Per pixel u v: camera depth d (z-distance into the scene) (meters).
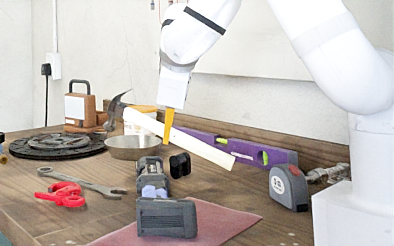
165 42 0.793
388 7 0.851
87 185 0.925
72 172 1.044
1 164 1.129
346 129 0.950
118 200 0.859
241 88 1.187
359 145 0.612
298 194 0.778
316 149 0.982
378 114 0.605
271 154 1.007
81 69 1.908
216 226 0.725
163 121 1.417
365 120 0.606
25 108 2.310
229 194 0.873
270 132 1.084
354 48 0.534
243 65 1.139
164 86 0.853
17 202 0.864
